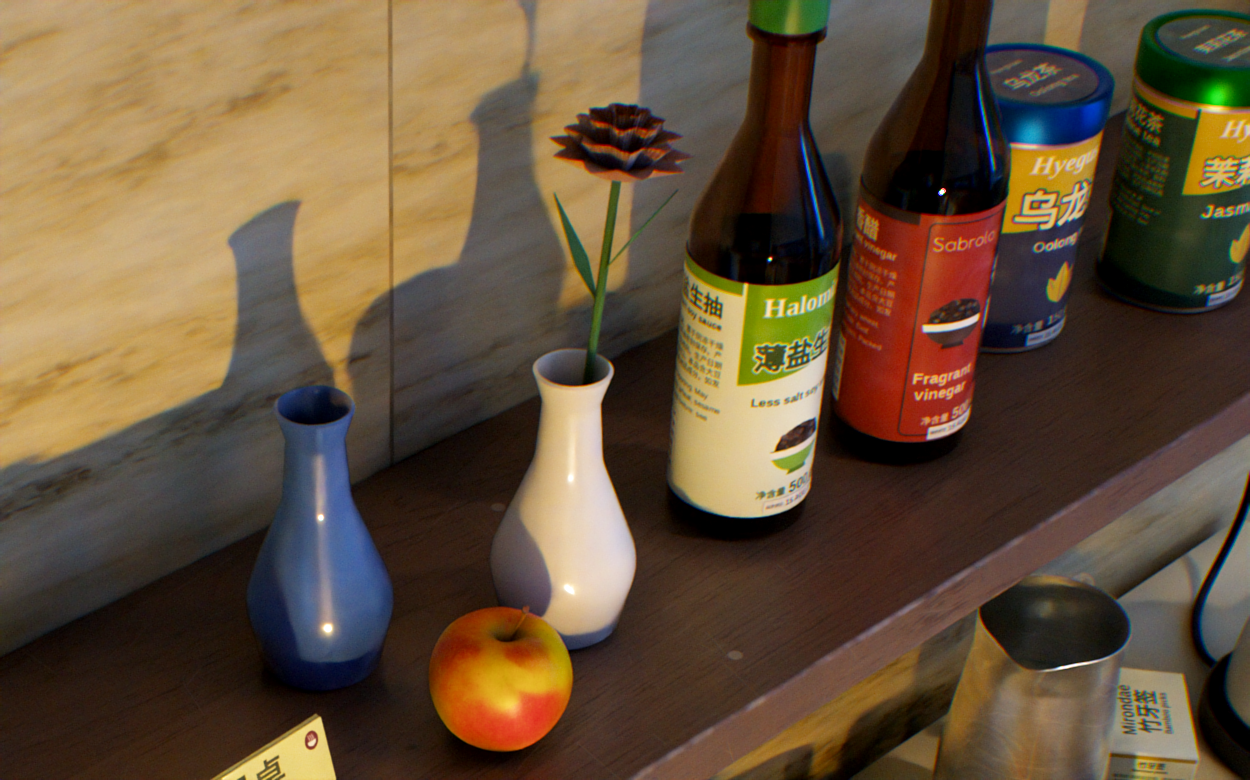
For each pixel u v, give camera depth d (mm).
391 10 993
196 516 1070
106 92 914
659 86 1137
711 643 1026
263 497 1094
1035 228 1166
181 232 977
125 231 957
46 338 957
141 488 1037
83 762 971
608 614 1011
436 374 1133
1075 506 1107
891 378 1102
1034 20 1329
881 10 1226
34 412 973
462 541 1091
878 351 1098
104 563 1046
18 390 961
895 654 1057
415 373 1122
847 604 1046
